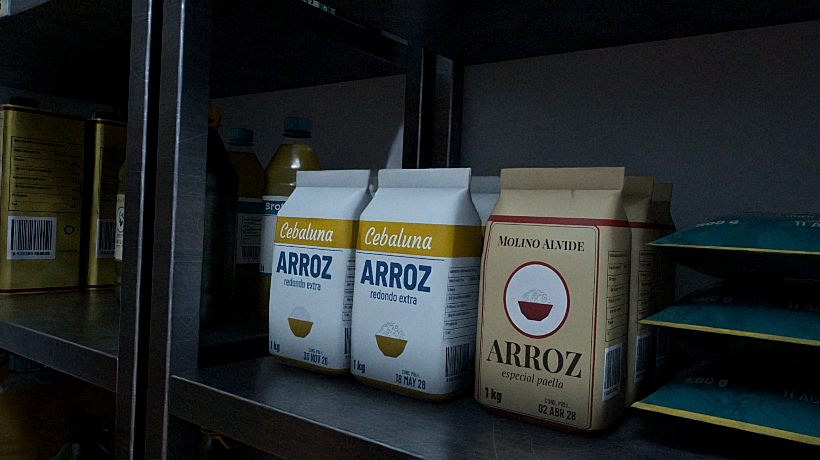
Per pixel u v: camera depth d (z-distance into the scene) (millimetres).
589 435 420
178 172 530
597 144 775
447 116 865
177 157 529
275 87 1091
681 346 713
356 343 520
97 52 903
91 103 1402
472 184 569
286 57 880
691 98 711
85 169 1051
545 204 444
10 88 1270
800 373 415
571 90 797
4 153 934
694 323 400
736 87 683
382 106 985
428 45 787
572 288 417
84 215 1050
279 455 447
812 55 641
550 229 429
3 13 745
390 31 737
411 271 486
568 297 419
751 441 388
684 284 712
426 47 797
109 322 756
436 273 473
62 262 998
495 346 449
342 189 569
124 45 857
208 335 705
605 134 770
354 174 564
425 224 482
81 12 720
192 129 539
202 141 547
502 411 450
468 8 645
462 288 487
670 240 410
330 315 539
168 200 533
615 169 432
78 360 627
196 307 550
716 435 436
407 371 487
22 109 943
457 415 454
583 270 413
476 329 504
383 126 983
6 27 796
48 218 979
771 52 664
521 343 438
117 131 1059
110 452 883
